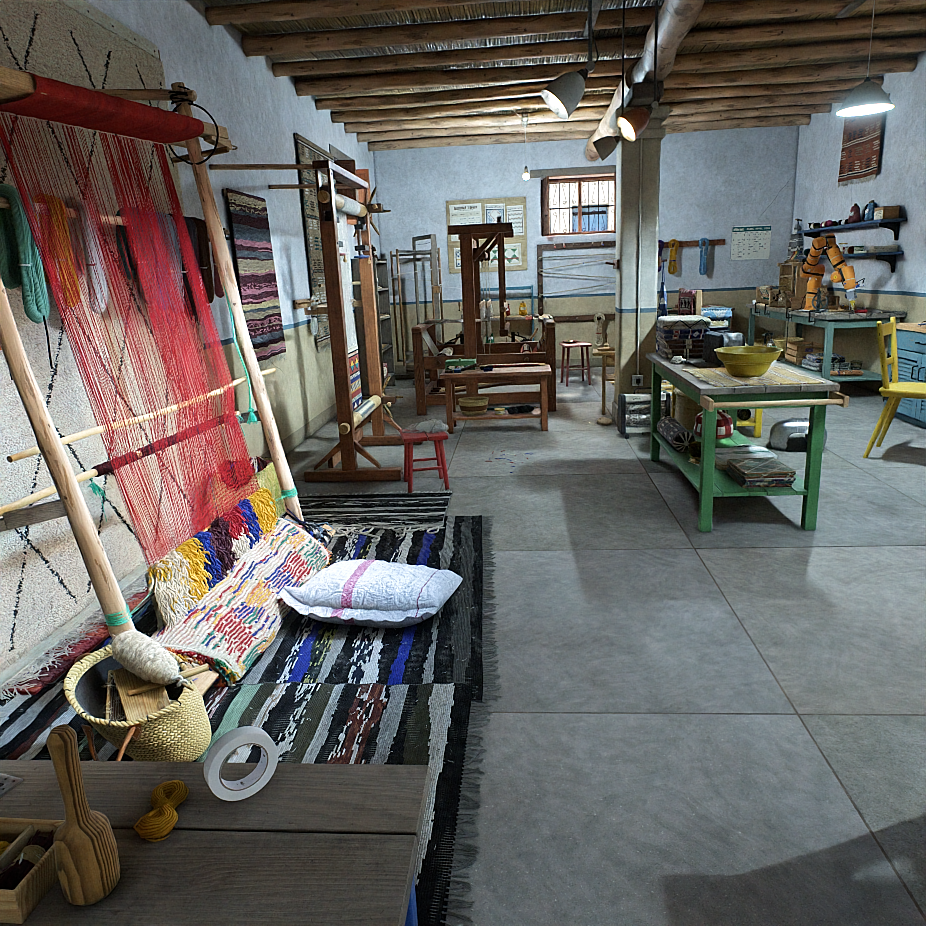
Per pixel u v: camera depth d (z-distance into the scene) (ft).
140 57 11.221
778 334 30.408
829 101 23.668
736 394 10.990
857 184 23.548
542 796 5.929
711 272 29.977
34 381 6.005
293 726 6.985
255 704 7.353
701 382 11.405
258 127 16.657
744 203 29.193
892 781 5.919
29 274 7.539
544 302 30.807
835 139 25.102
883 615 8.644
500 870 5.215
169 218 10.589
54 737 3.075
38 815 3.827
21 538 8.351
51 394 8.888
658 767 6.208
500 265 21.287
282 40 15.692
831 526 11.566
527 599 9.494
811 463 11.149
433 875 5.178
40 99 6.198
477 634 8.595
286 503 10.489
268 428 10.072
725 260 29.812
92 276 8.689
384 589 8.644
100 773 4.137
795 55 18.369
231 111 15.121
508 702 7.243
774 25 16.646
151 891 3.312
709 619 8.739
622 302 18.705
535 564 10.612
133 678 6.384
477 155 29.492
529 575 10.239
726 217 29.380
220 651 7.744
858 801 5.719
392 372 28.457
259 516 9.684
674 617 8.828
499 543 11.503
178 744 6.249
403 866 3.387
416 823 3.649
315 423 20.661
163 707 6.190
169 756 6.255
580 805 5.810
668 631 8.499
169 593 7.695
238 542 9.147
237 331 9.572
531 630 8.671
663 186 29.260
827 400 10.393
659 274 30.148
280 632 8.867
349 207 15.333
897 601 8.976
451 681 7.629
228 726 7.032
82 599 9.455
